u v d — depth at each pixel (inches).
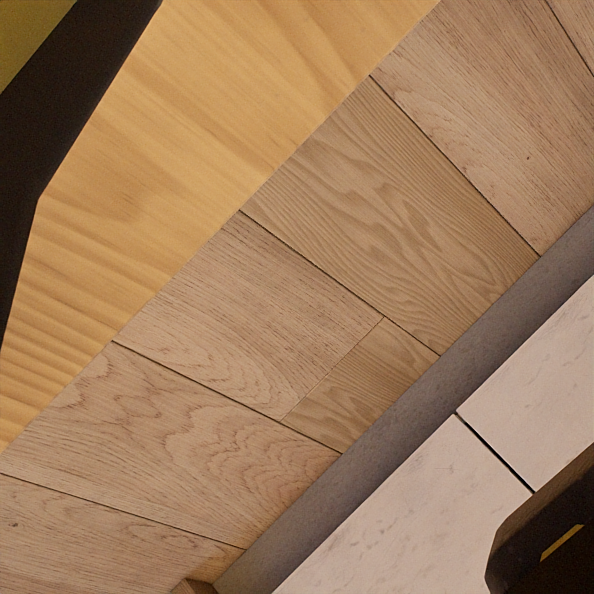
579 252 75.82
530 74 64.58
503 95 64.41
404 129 61.63
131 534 70.67
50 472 62.95
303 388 71.17
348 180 61.67
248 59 9.04
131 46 2.12
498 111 65.03
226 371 65.97
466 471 72.32
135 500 68.73
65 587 70.28
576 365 71.49
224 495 73.59
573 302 72.71
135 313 10.10
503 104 64.89
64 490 64.55
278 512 78.44
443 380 77.00
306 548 77.44
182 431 67.13
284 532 78.40
